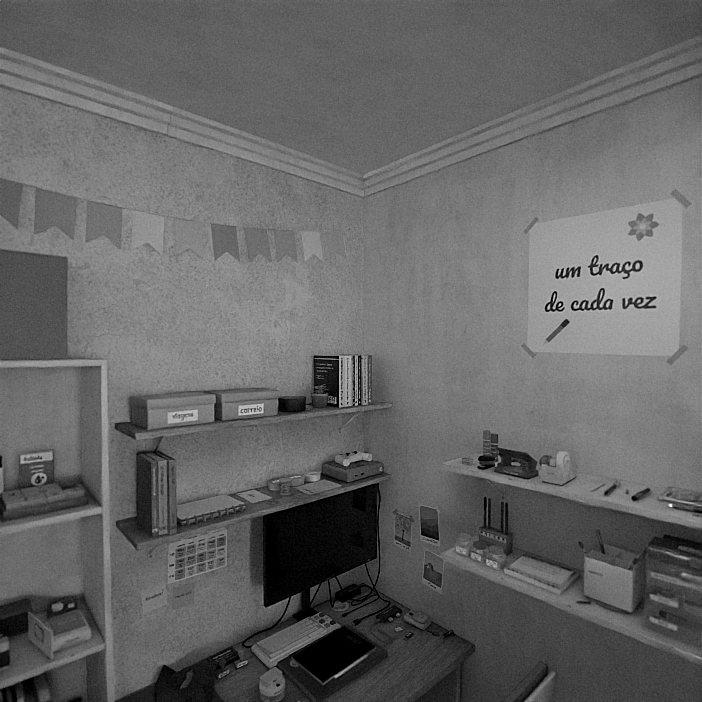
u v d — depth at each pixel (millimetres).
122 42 1073
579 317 1315
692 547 1005
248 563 1621
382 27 1032
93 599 1142
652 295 1173
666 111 1143
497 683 1514
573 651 1323
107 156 1301
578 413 1319
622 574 1082
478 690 1571
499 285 1514
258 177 1649
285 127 1512
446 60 1153
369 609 1799
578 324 1318
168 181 1424
